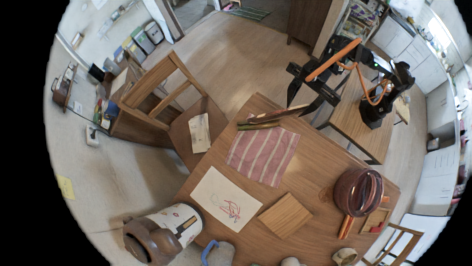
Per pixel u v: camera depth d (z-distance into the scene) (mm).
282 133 483
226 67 1497
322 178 415
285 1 2162
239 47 1619
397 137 1120
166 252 104
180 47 1688
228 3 2079
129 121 527
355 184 308
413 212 515
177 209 290
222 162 445
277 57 1543
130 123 539
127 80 523
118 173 306
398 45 1330
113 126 416
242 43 1648
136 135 611
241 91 1373
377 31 1498
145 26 1488
